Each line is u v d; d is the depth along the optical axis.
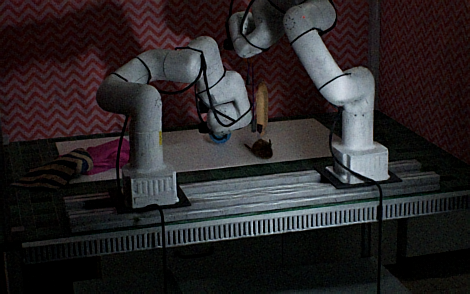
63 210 2.408
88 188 2.564
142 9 2.992
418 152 2.813
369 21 3.199
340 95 2.323
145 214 2.296
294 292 3.148
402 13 3.015
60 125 3.026
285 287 3.186
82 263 3.537
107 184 2.592
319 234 3.503
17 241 2.219
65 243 2.217
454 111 2.744
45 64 2.959
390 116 3.181
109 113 3.058
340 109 2.426
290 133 3.025
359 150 2.436
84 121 3.043
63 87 2.994
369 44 3.221
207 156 2.812
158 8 3.004
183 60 2.405
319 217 2.377
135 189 2.270
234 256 3.423
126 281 2.882
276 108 3.207
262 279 3.249
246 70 3.141
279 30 2.493
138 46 3.022
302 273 3.289
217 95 2.539
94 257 3.369
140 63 2.429
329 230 3.511
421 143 2.898
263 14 2.495
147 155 2.293
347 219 2.400
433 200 2.452
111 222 2.280
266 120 2.975
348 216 2.398
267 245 3.451
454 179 2.577
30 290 3.302
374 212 2.415
